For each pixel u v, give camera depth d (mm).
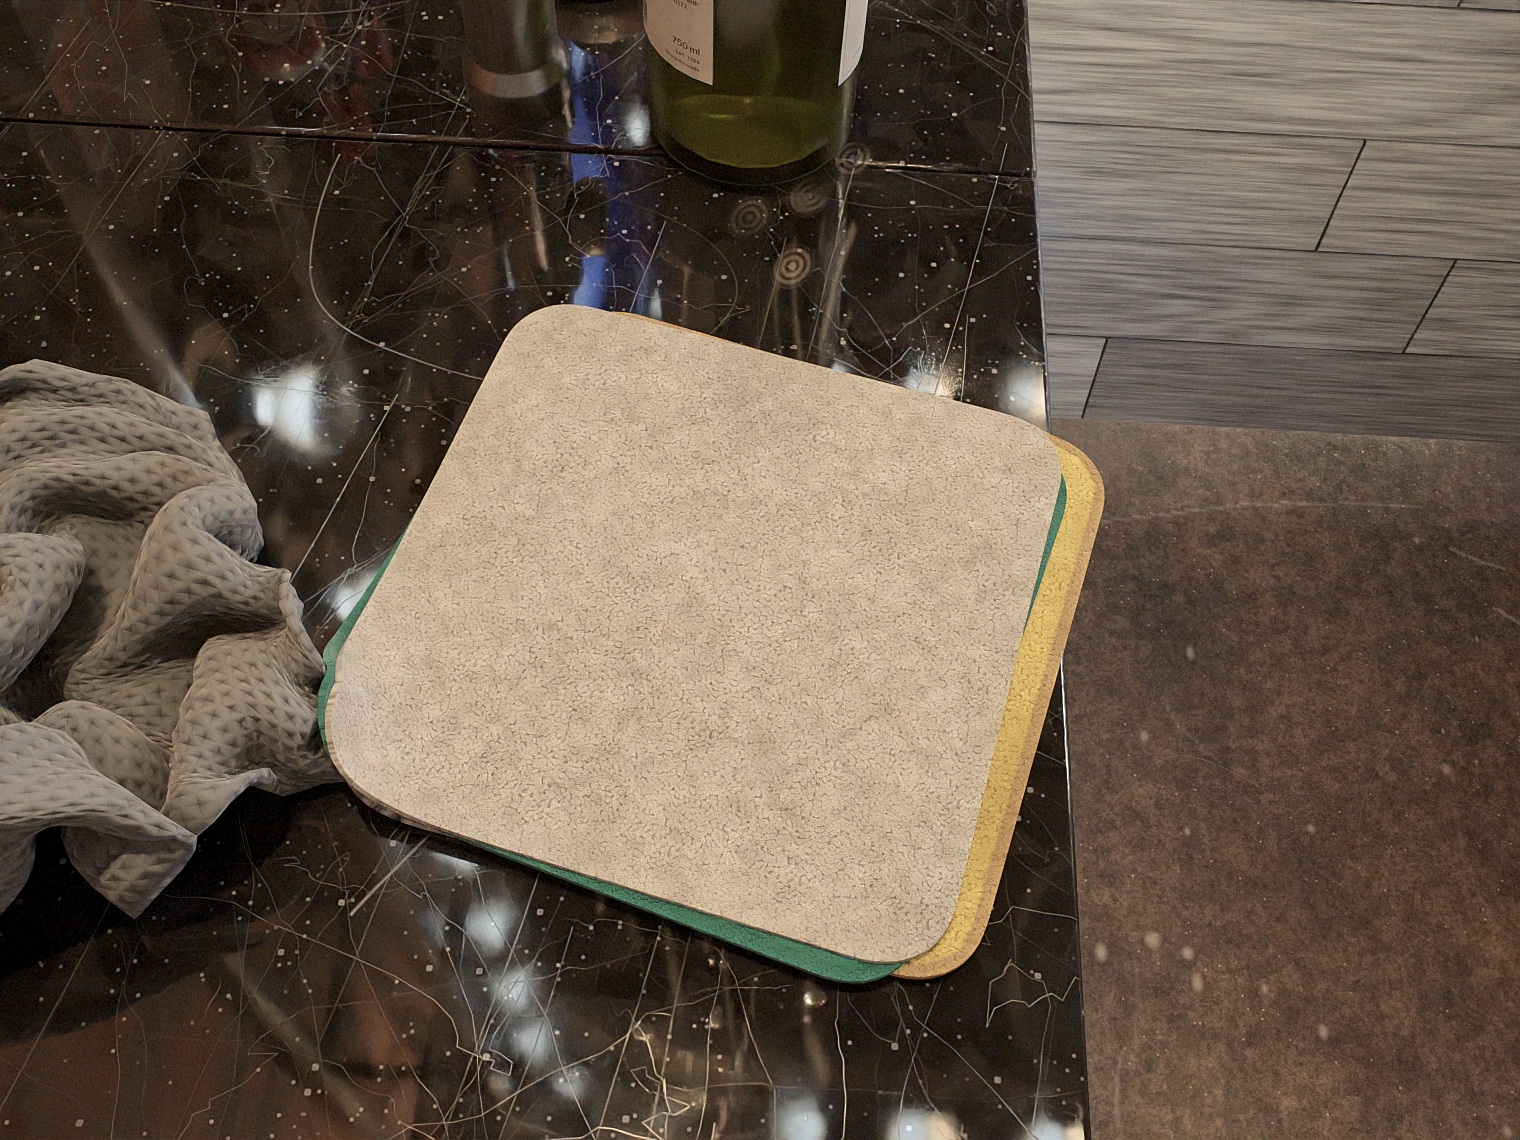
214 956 420
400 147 584
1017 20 631
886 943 416
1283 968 1522
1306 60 1305
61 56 606
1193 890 1562
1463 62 1299
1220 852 1584
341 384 524
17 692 451
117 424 479
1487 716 1674
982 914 425
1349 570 1769
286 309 541
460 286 548
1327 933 1541
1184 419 1722
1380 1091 1461
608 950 423
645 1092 404
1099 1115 1443
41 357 527
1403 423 1707
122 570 477
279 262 552
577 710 450
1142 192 1440
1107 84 1337
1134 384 1675
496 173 578
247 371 526
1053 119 1373
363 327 537
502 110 585
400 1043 409
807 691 455
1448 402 1673
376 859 436
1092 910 1548
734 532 484
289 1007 413
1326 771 1635
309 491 501
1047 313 1587
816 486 494
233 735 418
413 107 596
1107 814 1603
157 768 428
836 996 418
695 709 451
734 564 478
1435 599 1751
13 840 376
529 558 477
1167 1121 1442
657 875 424
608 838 430
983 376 532
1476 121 1350
